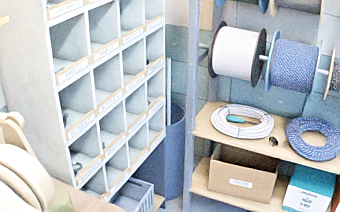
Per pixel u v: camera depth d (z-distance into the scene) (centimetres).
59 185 118.7
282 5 140.8
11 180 32.4
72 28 113.4
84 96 126.7
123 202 215.2
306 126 178.8
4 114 37.8
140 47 150.6
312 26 162.3
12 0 94.3
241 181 190.3
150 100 183.0
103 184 148.5
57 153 120.3
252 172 184.4
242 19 179.0
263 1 143.4
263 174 182.2
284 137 177.1
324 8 154.5
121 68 137.5
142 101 165.1
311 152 157.4
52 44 121.6
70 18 111.7
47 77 102.9
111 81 142.4
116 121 152.5
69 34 115.4
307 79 145.9
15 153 35.3
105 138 154.4
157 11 159.0
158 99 176.9
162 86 179.1
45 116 113.0
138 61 154.8
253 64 152.2
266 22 173.5
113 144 145.8
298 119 181.8
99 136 134.7
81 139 140.0
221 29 163.6
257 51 154.6
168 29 202.9
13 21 98.4
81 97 127.7
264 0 145.1
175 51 208.2
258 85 193.8
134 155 178.3
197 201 233.1
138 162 172.3
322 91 176.5
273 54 151.7
